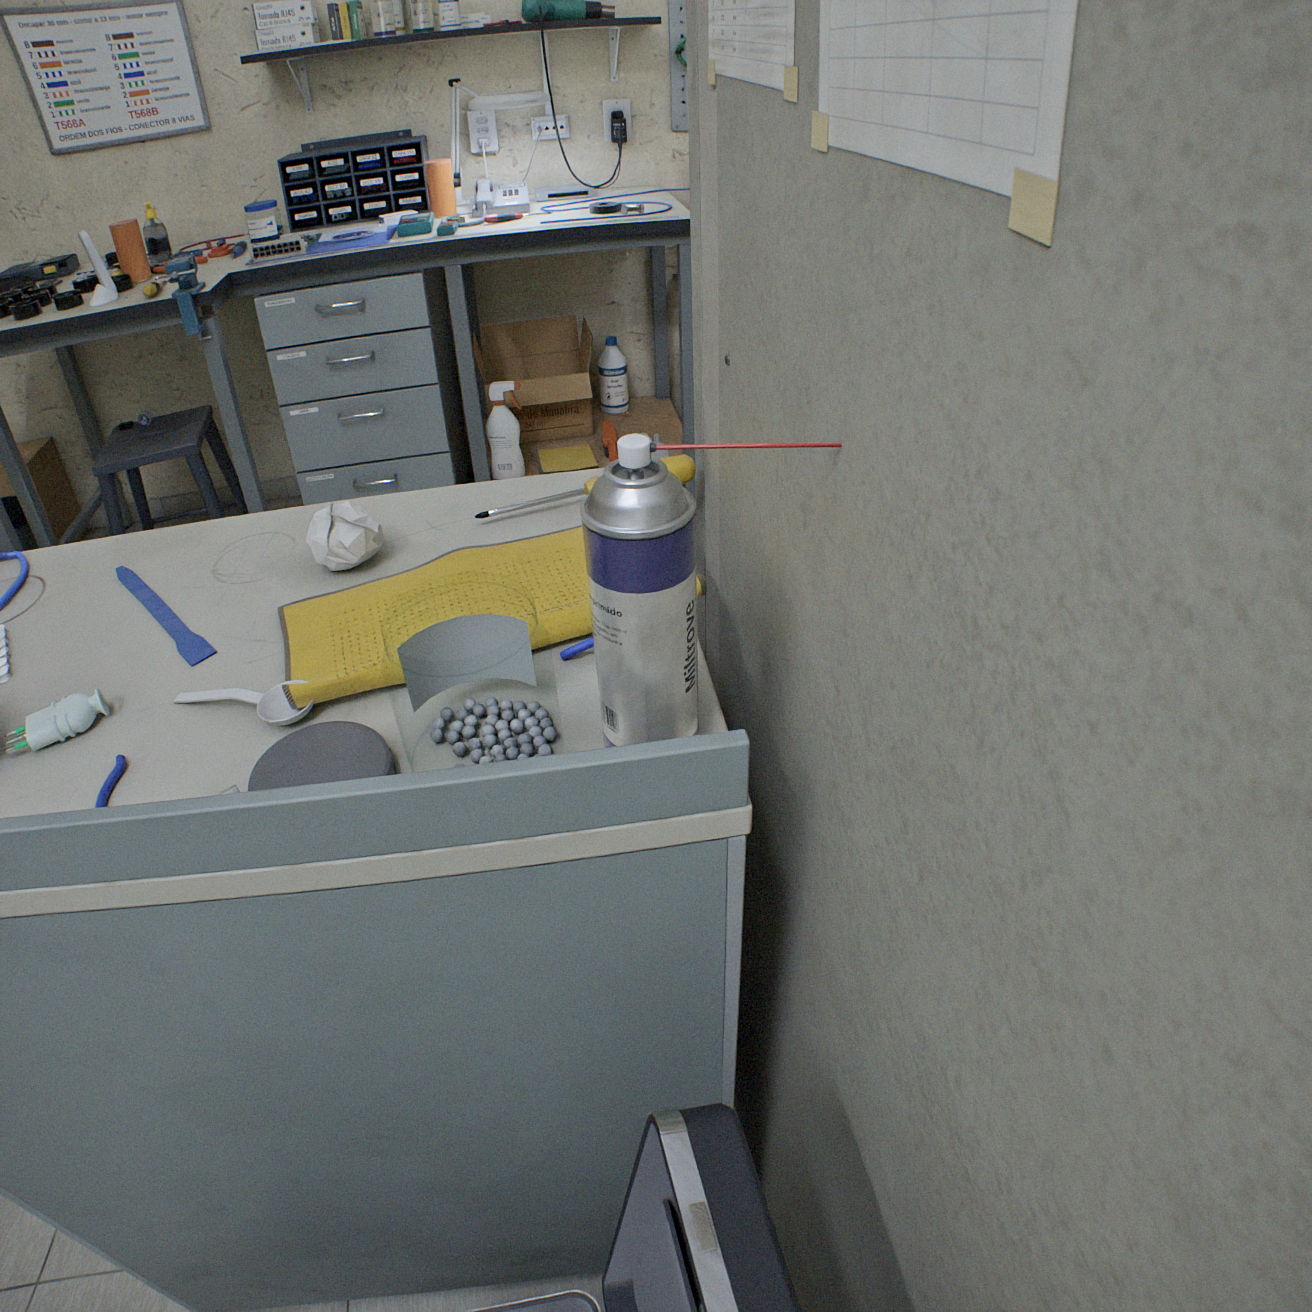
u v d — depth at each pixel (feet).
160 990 1.711
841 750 1.624
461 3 6.825
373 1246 2.787
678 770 1.555
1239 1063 0.600
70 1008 1.709
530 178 7.895
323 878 1.574
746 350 1.939
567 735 1.810
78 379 7.938
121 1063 1.864
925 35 0.871
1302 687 0.521
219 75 6.769
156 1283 2.796
